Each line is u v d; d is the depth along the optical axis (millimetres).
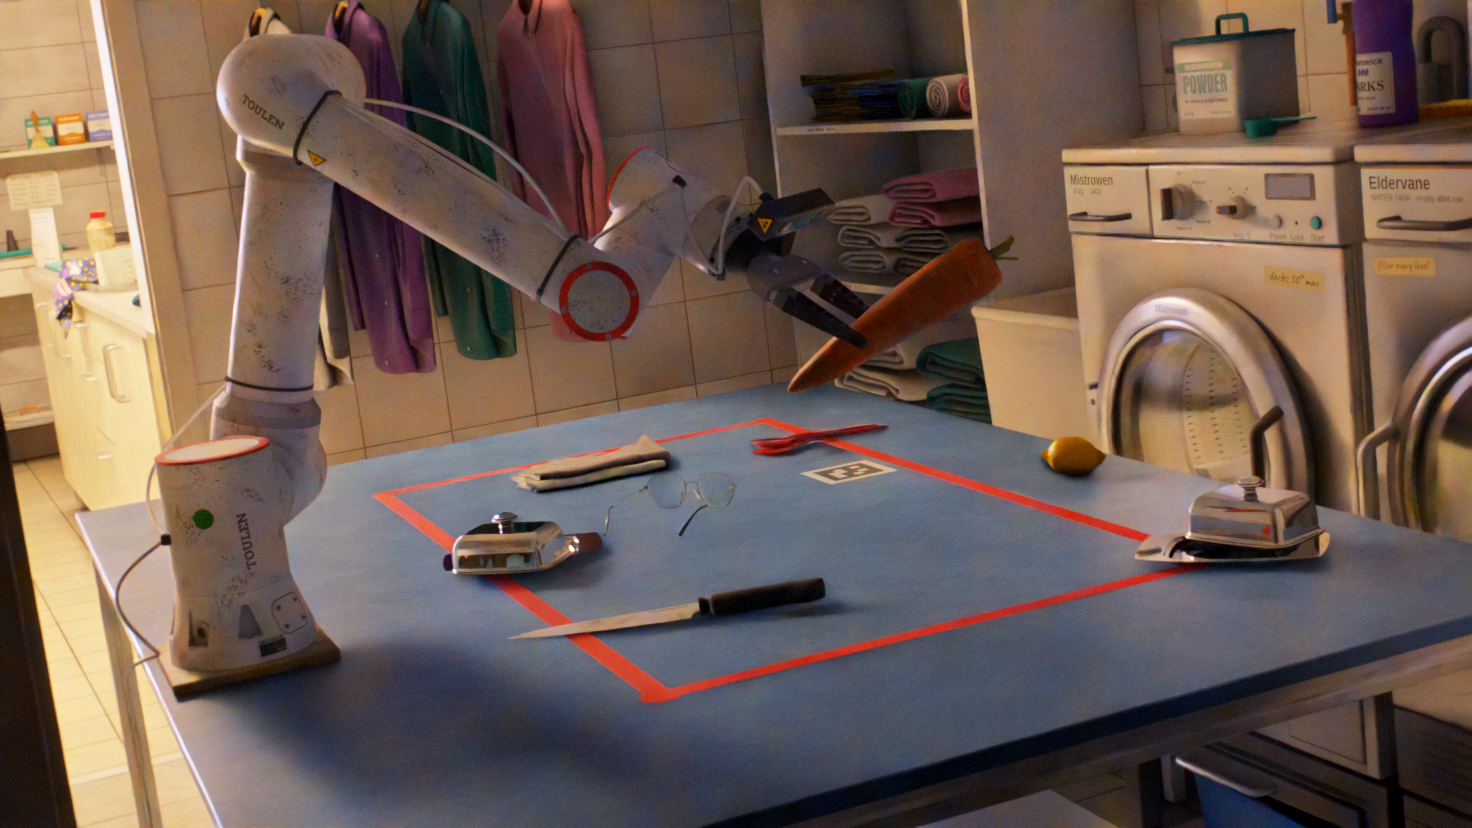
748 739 1632
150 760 2991
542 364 4476
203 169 4111
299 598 2040
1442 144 2295
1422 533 2003
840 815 1513
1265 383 2596
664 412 3225
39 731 979
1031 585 1982
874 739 1597
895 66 4562
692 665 1850
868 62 4530
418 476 2928
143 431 4996
